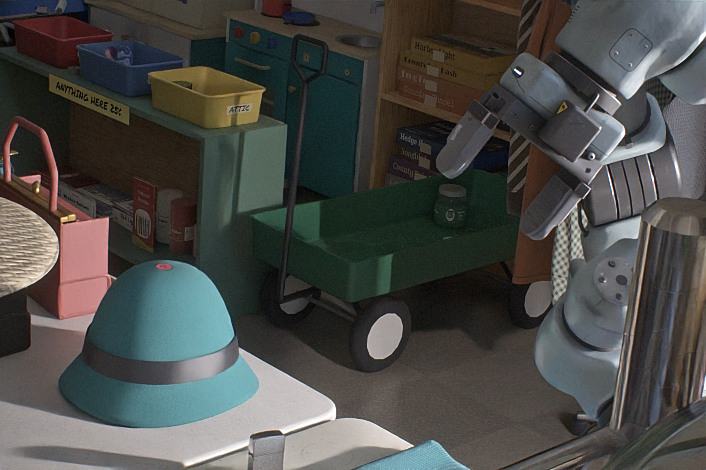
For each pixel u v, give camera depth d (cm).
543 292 397.0
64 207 197.0
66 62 420.3
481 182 425.0
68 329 195.6
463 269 375.2
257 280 392.7
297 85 484.5
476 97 430.5
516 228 384.3
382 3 477.4
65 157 465.1
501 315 407.8
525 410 352.2
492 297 420.1
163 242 412.6
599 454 42.3
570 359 134.6
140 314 171.4
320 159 482.4
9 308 184.3
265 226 367.8
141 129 432.9
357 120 466.8
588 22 111.7
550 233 311.5
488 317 405.7
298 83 484.0
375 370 364.2
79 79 410.9
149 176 434.2
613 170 185.5
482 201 425.6
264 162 381.5
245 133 374.1
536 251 310.8
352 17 502.0
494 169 447.7
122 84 396.9
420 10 457.3
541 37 293.7
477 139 112.9
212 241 377.6
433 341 387.1
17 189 202.8
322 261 353.8
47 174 451.2
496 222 414.7
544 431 342.4
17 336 186.6
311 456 167.5
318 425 175.0
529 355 383.2
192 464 164.8
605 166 185.7
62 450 164.4
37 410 173.0
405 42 457.1
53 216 194.7
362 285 350.7
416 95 448.8
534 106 112.3
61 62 419.7
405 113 466.8
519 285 389.8
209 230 375.7
